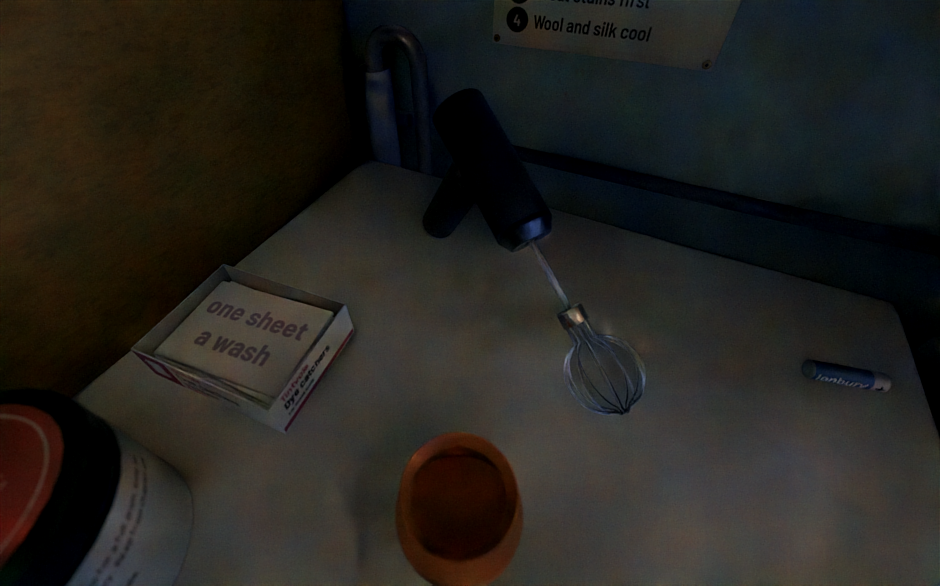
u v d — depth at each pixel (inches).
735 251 18.06
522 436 11.42
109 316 14.39
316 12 18.18
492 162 11.69
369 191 20.19
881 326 13.64
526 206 11.45
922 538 9.47
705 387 12.27
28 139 11.08
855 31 12.09
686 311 14.34
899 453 10.80
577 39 15.50
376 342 13.83
